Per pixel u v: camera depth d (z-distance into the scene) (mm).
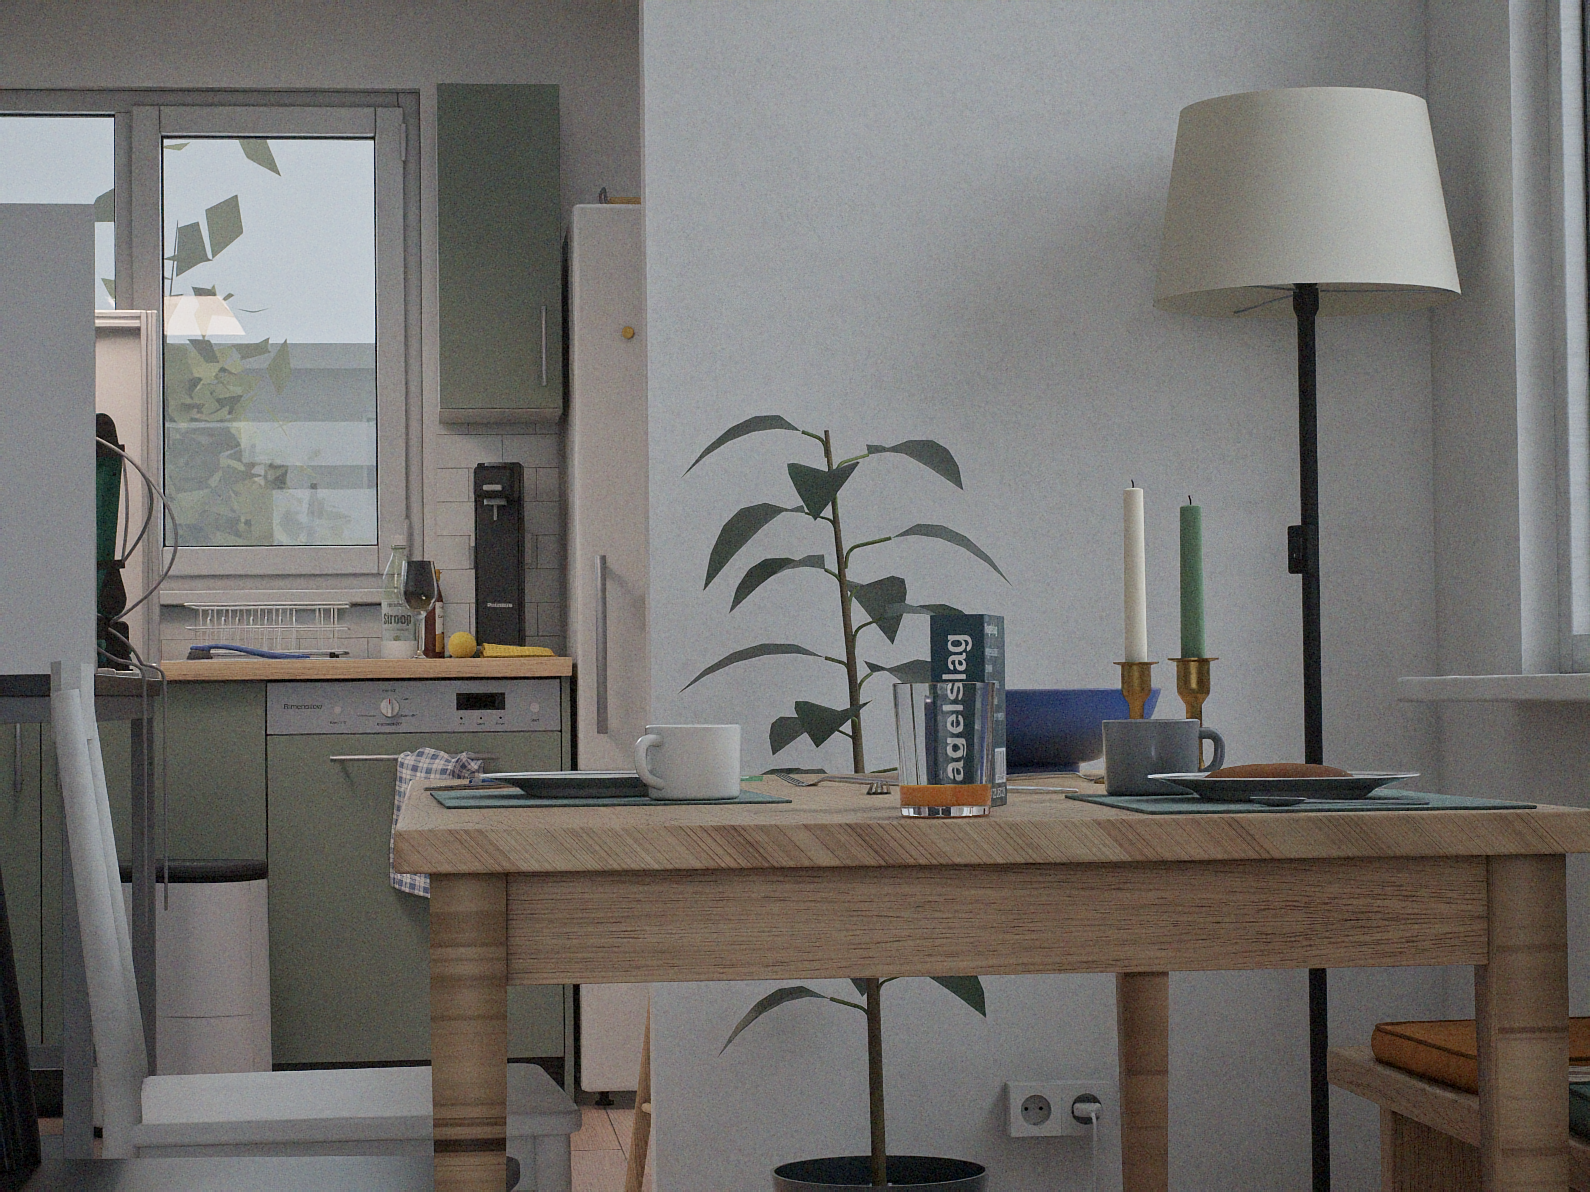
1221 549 4389
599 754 6782
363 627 7382
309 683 6799
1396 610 4411
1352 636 4404
